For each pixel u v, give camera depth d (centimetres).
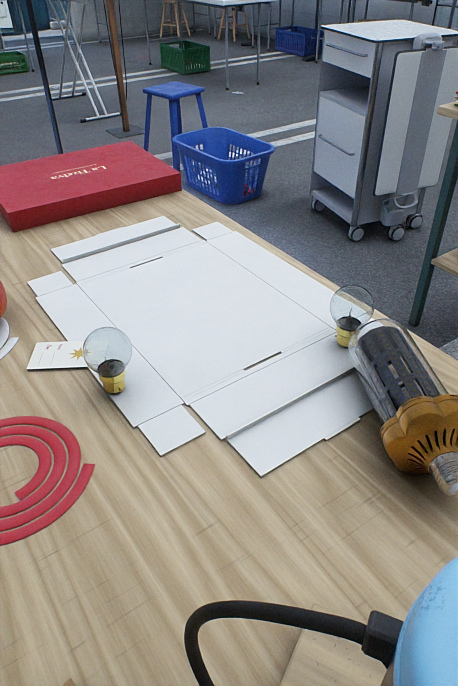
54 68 596.6
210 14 818.7
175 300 65.3
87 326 61.3
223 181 286.7
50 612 35.9
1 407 51.4
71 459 46.1
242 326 60.9
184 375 54.4
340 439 47.6
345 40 224.6
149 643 34.2
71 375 55.0
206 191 305.4
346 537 40.0
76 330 60.7
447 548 39.2
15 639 34.5
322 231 269.5
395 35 212.5
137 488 43.7
